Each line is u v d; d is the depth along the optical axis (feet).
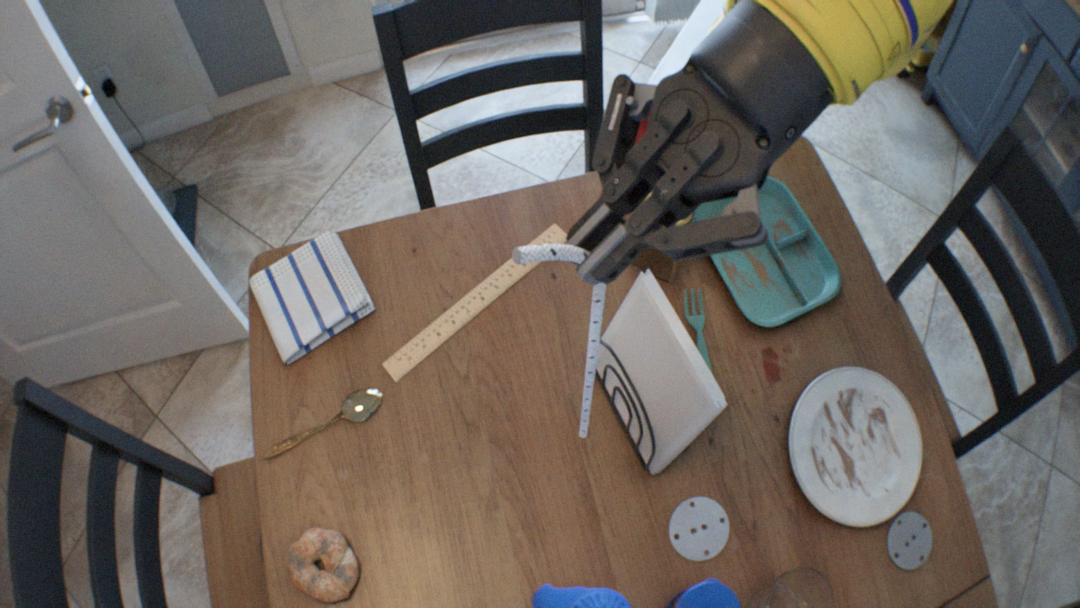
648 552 2.374
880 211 6.077
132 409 5.417
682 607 1.973
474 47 7.422
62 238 3.951
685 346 2.217
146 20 5.774
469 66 7.267
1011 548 4.284
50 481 2.246
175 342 5.449
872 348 2.714
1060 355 5.116
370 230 3.153
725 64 1.016
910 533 2.279
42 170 3.392
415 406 2.713
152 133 7.022
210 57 6.452
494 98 6.990
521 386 2.735
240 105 7.201
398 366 2.792
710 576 2.308
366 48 7.078
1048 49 4.365
